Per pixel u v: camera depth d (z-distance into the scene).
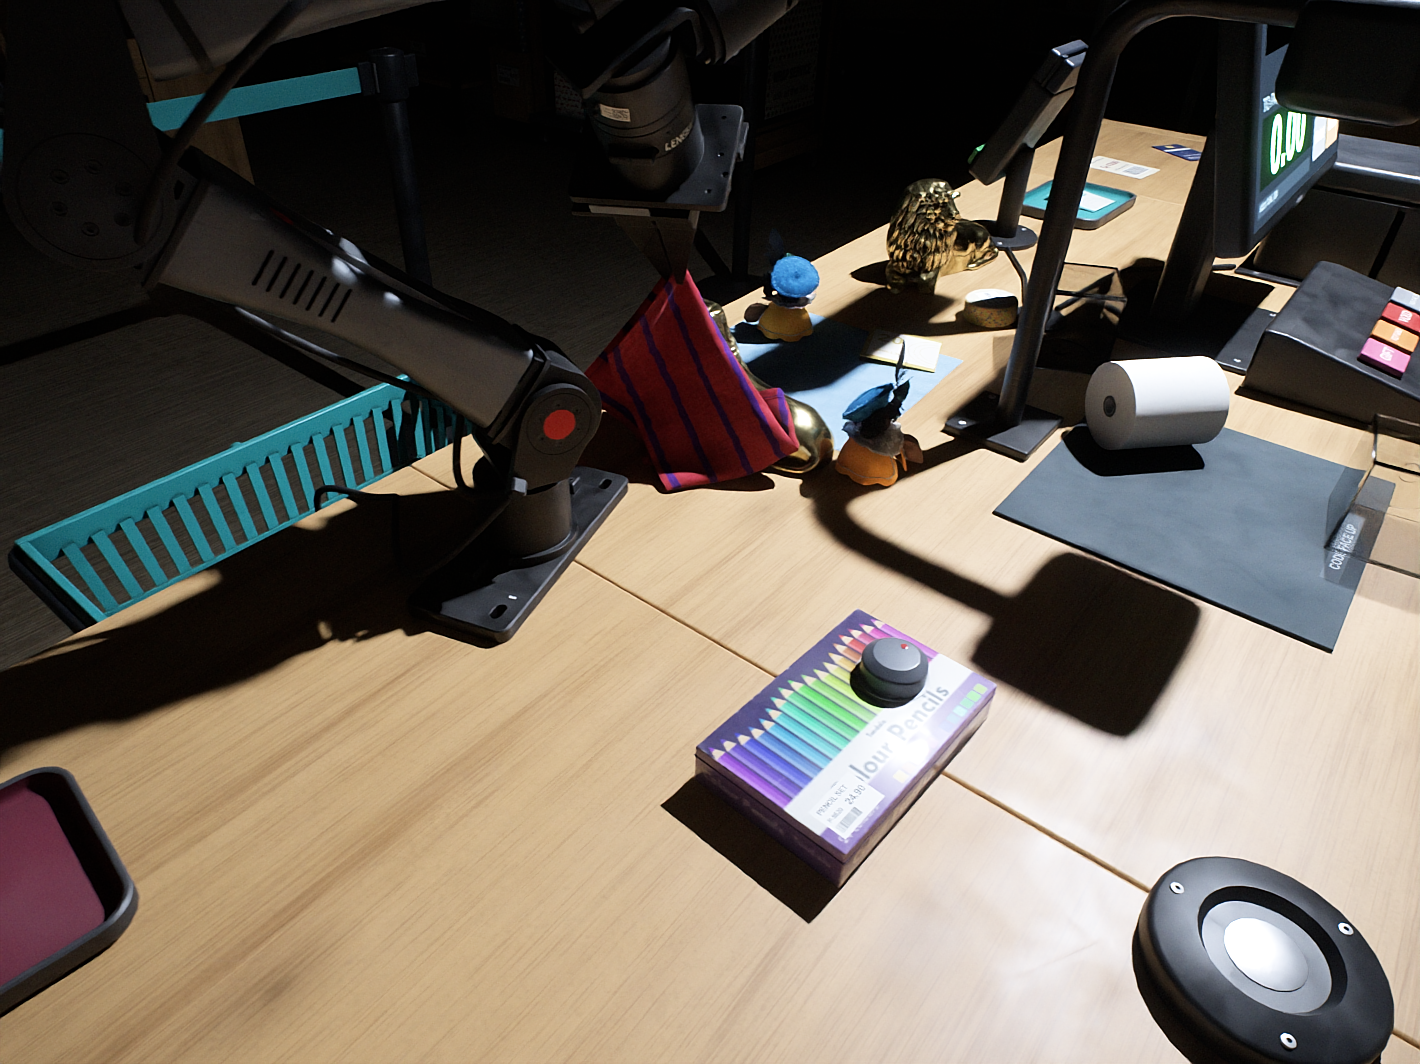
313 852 0.471
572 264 3.529
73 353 2.874
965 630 0.611
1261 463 0.775
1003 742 0.537
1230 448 0.793
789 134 4.259
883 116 5.426
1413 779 0.522
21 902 0.442
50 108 0.383
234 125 3.716
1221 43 0.722
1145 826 0.493
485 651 0.587
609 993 0.417
